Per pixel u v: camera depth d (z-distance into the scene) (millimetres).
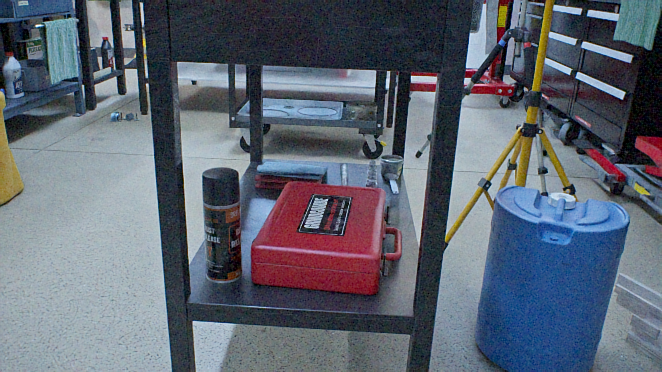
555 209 1265
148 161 2549
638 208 2229
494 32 4057
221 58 792
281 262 972
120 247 1749
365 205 1162
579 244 1090
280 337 1347
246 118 2621
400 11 757
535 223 1113
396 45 773
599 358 1310
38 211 1981
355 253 956
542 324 1166
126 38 5473
